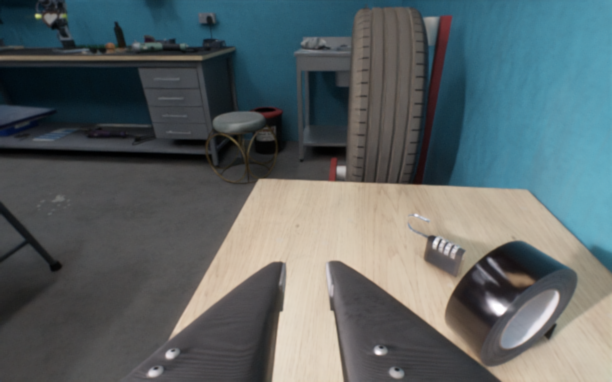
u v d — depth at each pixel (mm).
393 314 83
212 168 2505
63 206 2211
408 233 559
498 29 885
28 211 2160
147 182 2518
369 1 2634
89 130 2946
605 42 512
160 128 2607
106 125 3288
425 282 457
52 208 2190
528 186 708
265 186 721
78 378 1152
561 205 598
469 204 642
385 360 65
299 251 520
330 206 642
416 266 486
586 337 376
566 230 561
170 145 2784
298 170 2677
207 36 2907
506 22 841
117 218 2070
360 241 541
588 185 535
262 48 2904
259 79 3041
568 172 584
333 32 2775
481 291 305
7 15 3017
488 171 907
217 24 2849
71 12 2939
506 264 306
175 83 2411
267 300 91
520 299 287
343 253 515
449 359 65
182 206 2191
